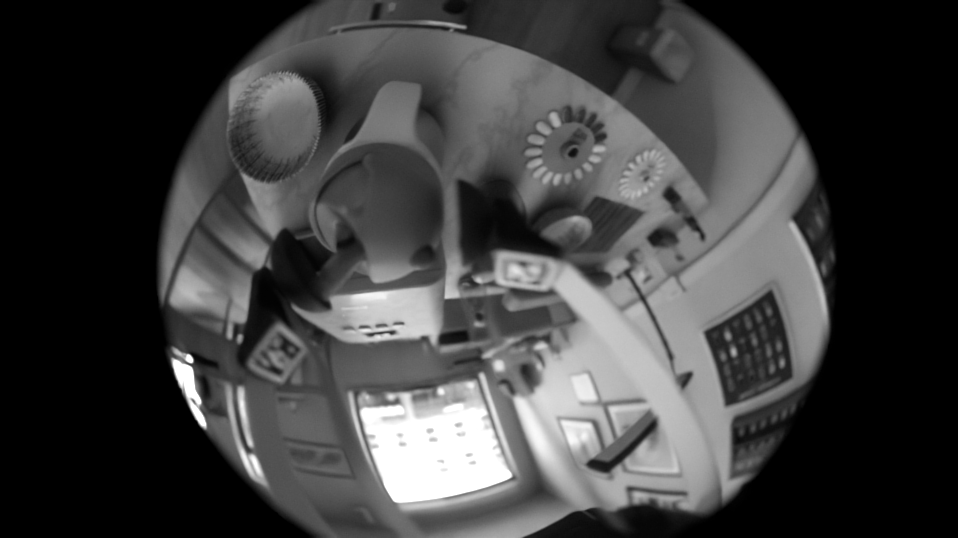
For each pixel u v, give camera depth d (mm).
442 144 132
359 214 61
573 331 1189
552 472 1264
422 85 108
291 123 77
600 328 52
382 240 66
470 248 70
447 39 74
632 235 462
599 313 51
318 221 71
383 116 65
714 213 426
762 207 225
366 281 173
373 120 64
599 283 520
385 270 76
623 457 182
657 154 223
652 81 434
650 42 209
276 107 53
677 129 456
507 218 67
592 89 134
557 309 1173
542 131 176
